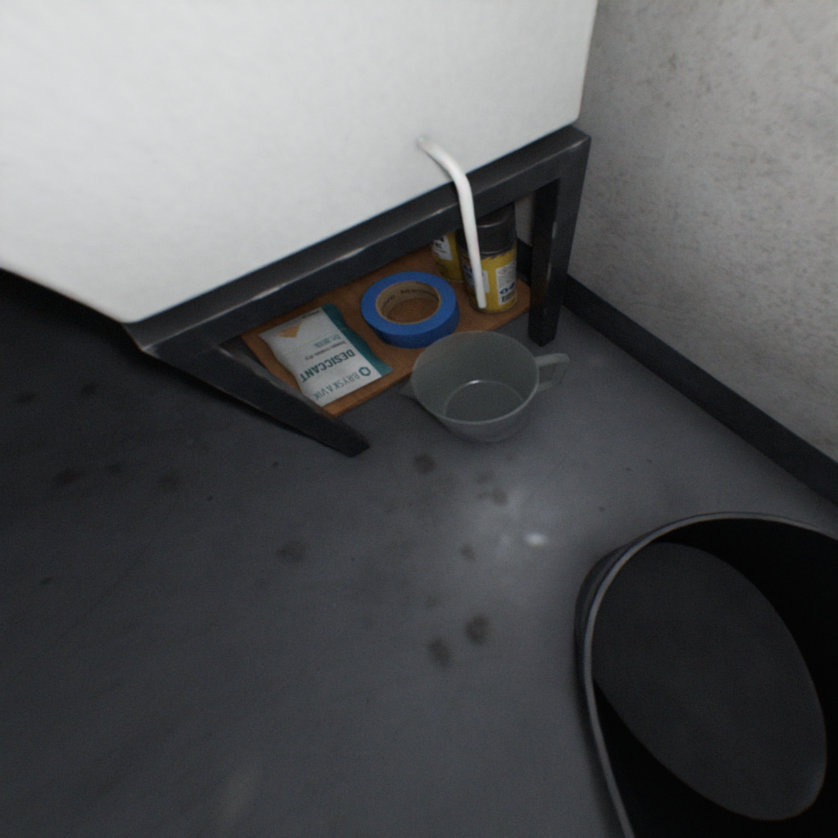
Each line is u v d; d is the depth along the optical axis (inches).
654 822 16.20
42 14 7.69
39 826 21.85
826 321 16.79
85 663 23.45
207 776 21.57
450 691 21.74
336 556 24.49
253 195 10.73
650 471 25.87
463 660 22.17
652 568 23.40
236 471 26.96
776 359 19.97
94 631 23.90
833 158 13.17
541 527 24.70
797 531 15.62
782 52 12.67
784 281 16.87
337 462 26.92
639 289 23.72
